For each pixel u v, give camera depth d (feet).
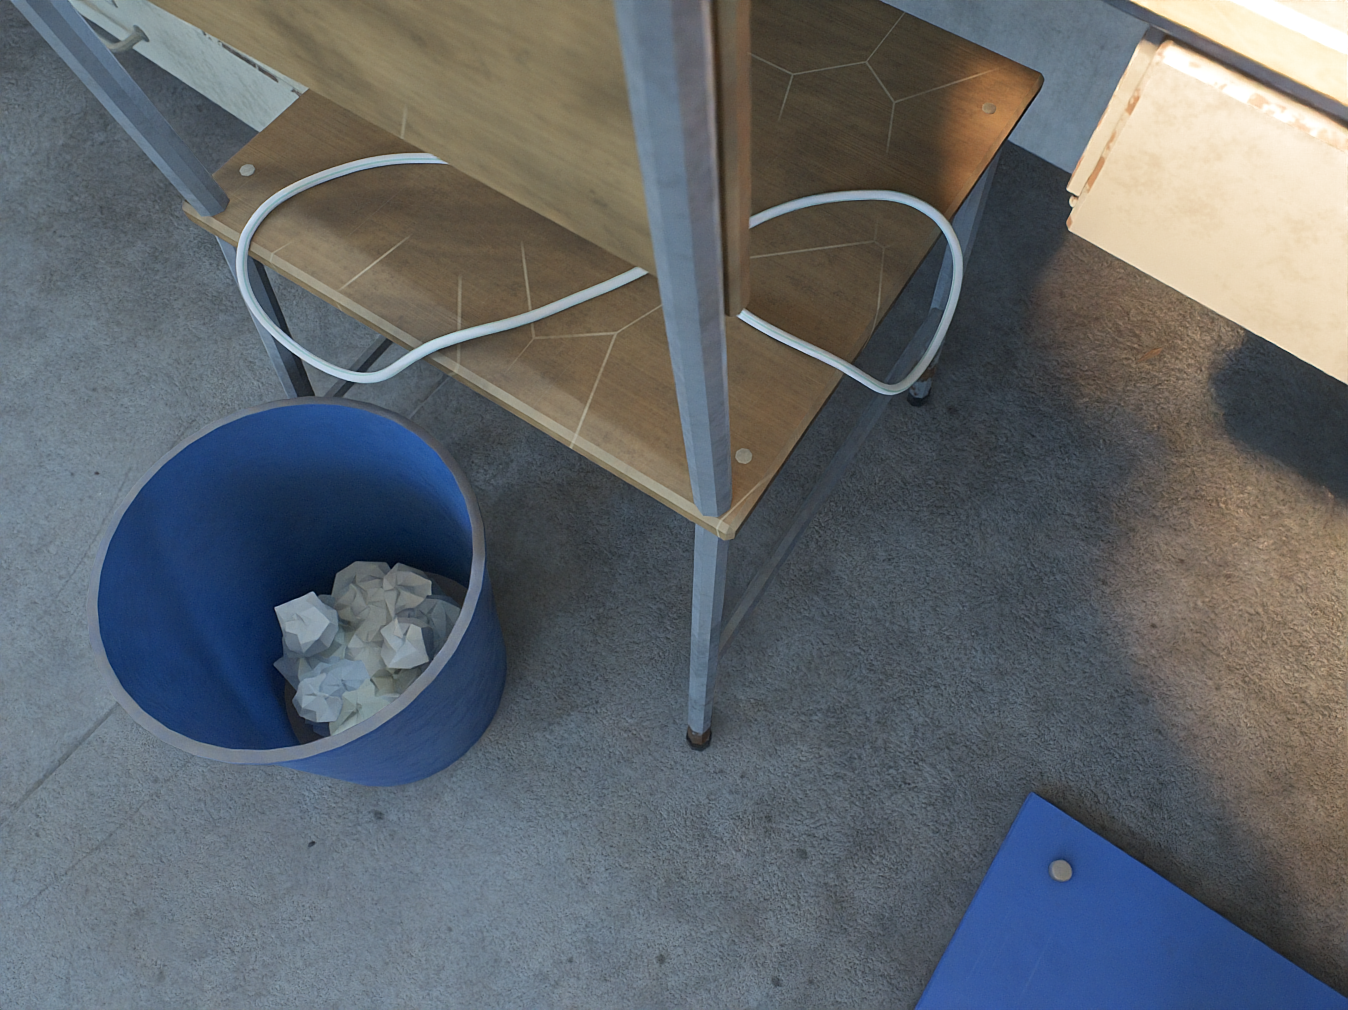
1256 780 3.116
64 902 2.907
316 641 2.770
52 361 3.644
